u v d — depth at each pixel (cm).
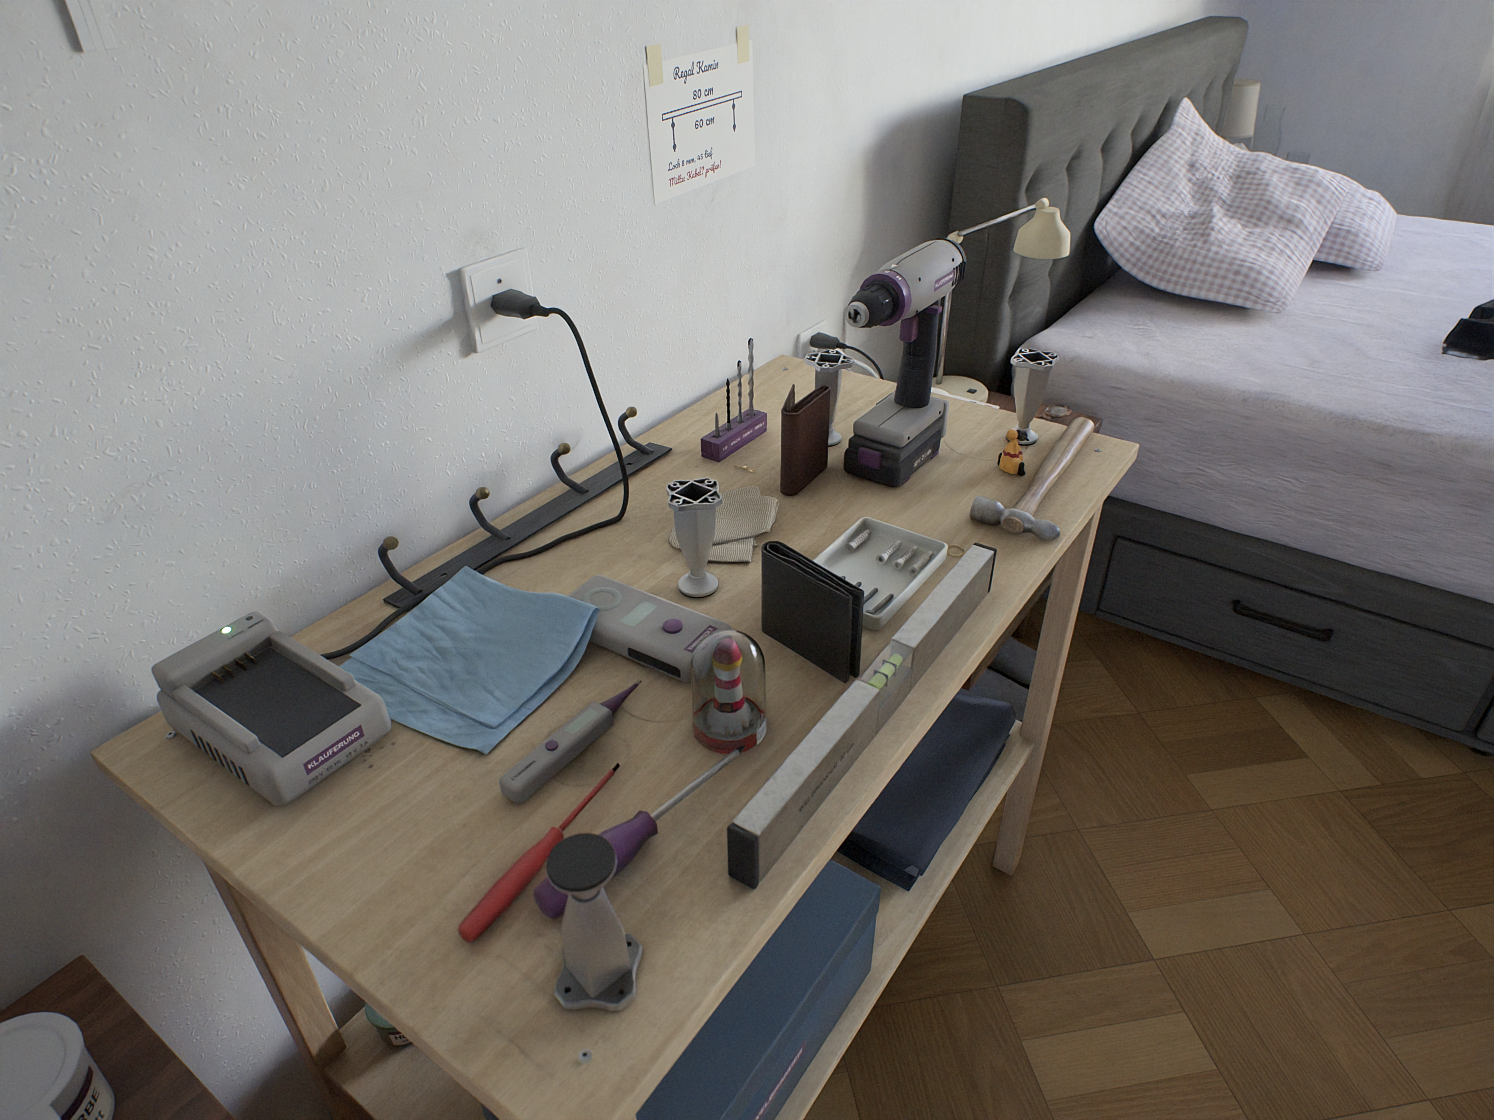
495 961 59.7
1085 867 158.5
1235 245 211.7
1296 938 147.2
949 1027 136.0
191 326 74.0
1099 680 197.0
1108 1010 137.8
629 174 107.8
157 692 81.2
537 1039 55.5
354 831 68.4
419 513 98.4
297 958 93.4
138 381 72.1
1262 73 363.6
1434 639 167.4
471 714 77.7
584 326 109.7
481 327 96.3
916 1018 137.1
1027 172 172.7
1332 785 172.7
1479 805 168.6
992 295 183.7
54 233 64.7
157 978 90.4
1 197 61.8
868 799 71.4
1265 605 182.2
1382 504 166.7
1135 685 195.6
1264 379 177.5
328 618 89.4
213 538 80.9
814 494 107.6
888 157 168.6
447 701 79.0
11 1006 76.8
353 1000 114.0
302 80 75.0
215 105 70.4
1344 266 232.7
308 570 89.6
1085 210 208.5
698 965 59.3
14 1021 67.6
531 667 82.3
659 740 75.6
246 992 99.9
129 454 73.2
